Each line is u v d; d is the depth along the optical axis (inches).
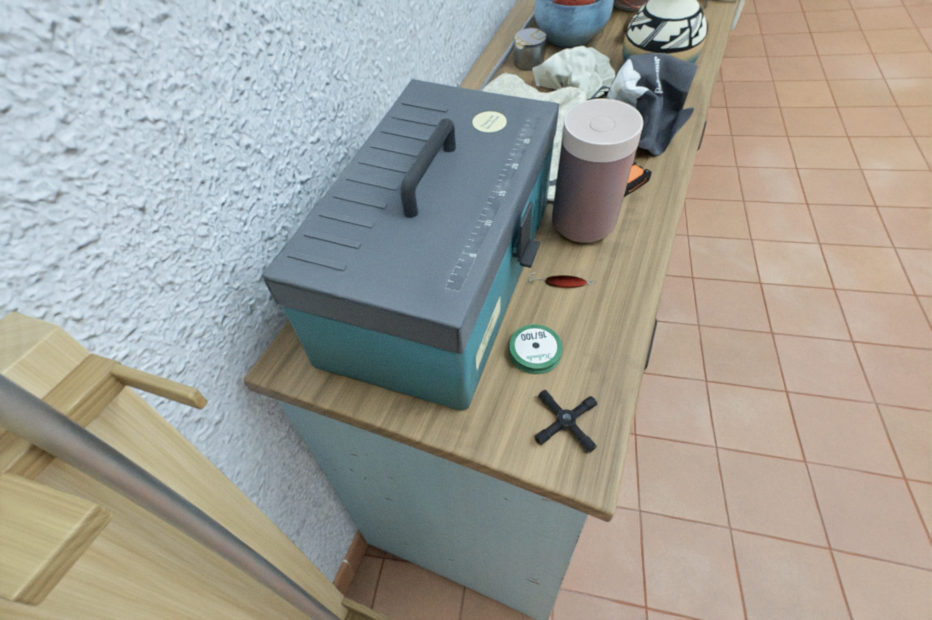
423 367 22.28
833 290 69.23
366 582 50.24
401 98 28.29
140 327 20.80
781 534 52.00
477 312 21.10
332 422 28.44
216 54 20.83
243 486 30.07
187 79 19.94
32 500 14.68
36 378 16.17
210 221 22.44
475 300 20.25
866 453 56.60
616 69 42.01
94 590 20.58
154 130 19.23
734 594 49.12
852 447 56.97
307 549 40.28
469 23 42.28
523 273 29.60
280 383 25.77
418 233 22.11
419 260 21.16
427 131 26.48
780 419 58.84
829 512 53.20
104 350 19.75
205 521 21.45
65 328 18.29
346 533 46.84
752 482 54.84
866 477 55.17
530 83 41.42
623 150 25.64
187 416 24.42
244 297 25.57
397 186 23.90
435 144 23.19
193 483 23.55
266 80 23.42
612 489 22.18
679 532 52.08
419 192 23.70
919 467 55.79
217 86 21.18
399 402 24.89
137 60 18.18
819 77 97.57
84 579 20.00
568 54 38.90
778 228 76.15
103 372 16.88
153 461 21.07
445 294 20.02
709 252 73.93
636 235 31.11
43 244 17.00
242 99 22.44
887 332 65.27
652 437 57.86
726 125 91.04
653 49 38.28
